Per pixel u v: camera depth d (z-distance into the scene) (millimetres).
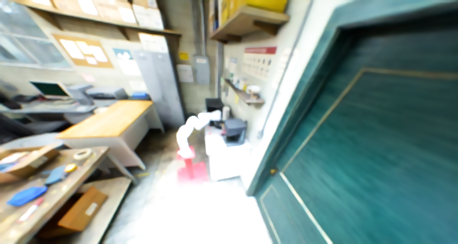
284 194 1031
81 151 1124
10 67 2006
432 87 361
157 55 2002
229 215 1520
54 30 1851
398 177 429
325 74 589
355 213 558
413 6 315
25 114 2217
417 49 373
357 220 554
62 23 1825
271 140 959
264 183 1375
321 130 671
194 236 1323
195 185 1803
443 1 284
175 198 1634
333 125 609
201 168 2073
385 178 458
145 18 1763
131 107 2027
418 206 401
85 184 1506
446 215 363
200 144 2623
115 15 1682
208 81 2787
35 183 906
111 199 1386
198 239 1305
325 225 705
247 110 1448
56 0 1521
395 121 423
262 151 1160
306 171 795
